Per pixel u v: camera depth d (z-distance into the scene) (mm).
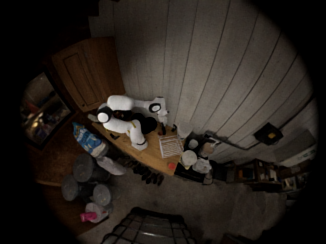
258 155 782
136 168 1250
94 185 897
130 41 448
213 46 326
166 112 734
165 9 208
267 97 335
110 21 277
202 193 1180
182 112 876
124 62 638
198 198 1112
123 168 1325
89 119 973
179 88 675
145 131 1043
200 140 1125
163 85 714
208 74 484
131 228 349
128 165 1352
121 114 1047
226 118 679
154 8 207
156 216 798
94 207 490
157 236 324
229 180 1321
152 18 273
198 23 244
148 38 408
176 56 472
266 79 269
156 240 270
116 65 649
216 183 1305
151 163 804
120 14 233
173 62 516
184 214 894
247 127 614
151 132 1078
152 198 1083
